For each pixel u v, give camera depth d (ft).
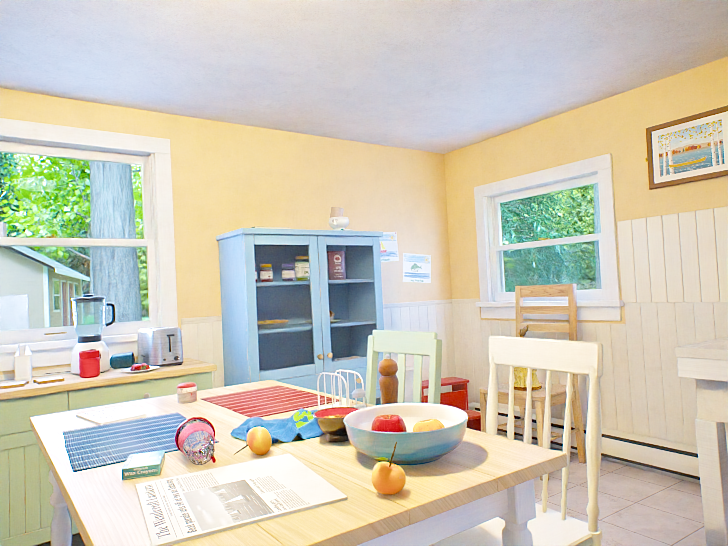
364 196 12.730
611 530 7.834
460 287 13.931
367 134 12.151
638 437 10.101
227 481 3.302
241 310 9.727
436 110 10.751
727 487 5.610
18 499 7.376
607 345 10.703
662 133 9.719
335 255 10.936
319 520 2.711
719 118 9.000
